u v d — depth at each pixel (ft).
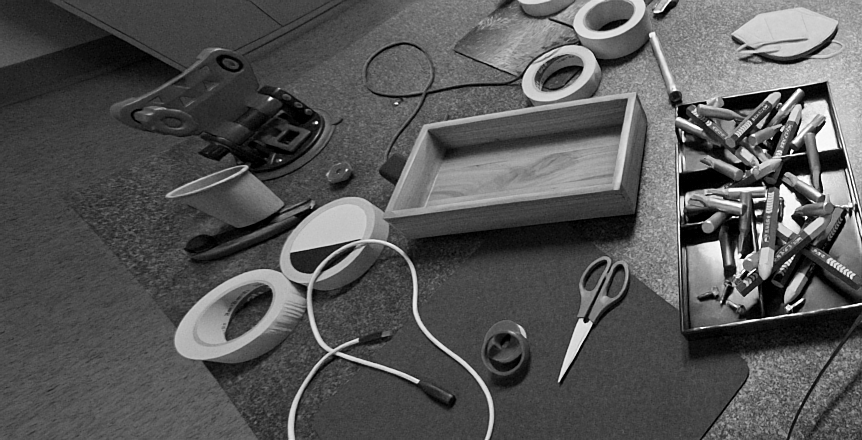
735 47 2.156
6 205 5.985
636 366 1.499
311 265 1.685
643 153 1.902
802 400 1.429
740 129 1.694
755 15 2.258
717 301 1.568
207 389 4.620
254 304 1.714
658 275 1.649
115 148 6.423
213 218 1.936
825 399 1.425
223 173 1.839
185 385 4.659
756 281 1.476
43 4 6.733
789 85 2.017
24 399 4.722
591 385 1.479
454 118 2.106
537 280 1.664
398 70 2.325
